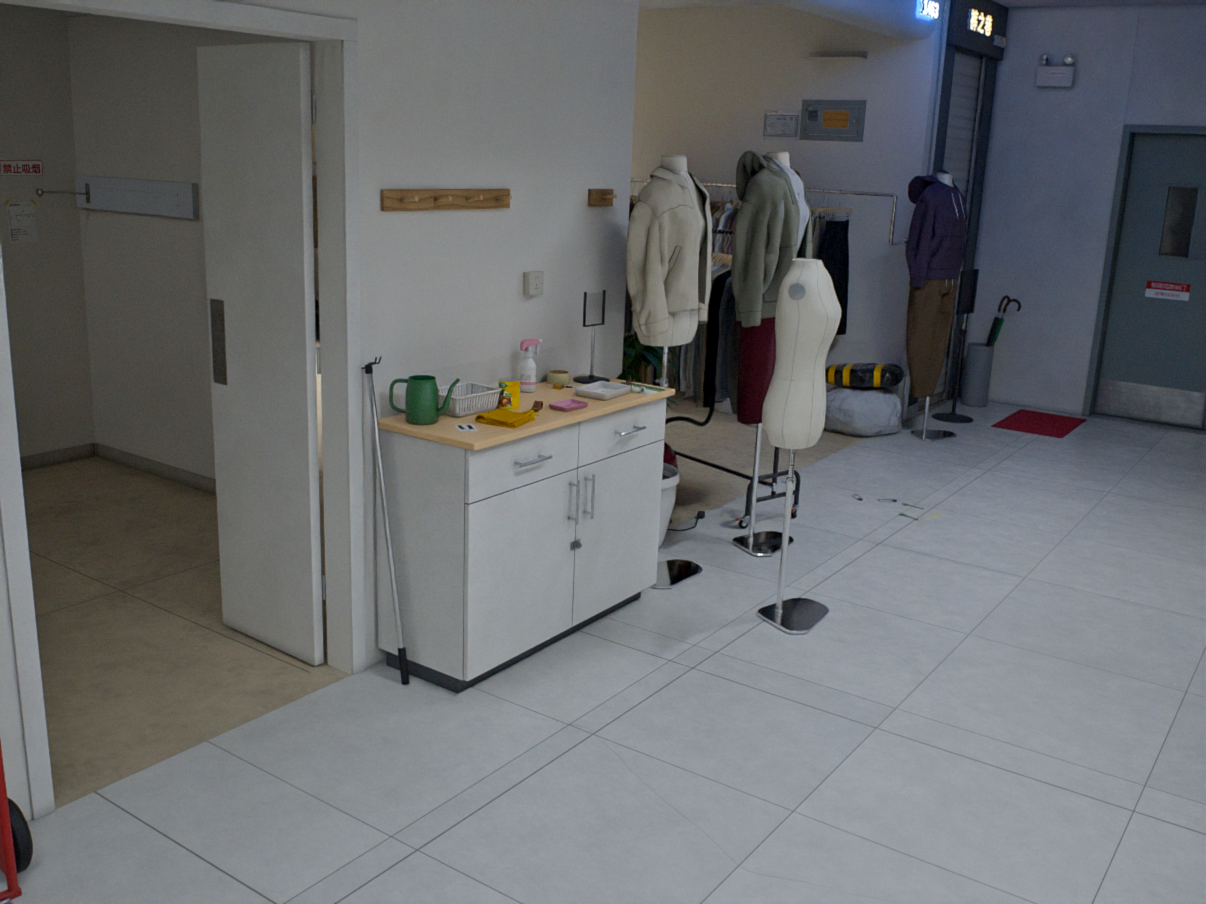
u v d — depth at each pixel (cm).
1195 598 495.3
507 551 381.5
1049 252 856.1
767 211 482.9
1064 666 421.9
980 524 588.1
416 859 292.2
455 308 403.8
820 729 368.3
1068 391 867.0
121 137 578.3
